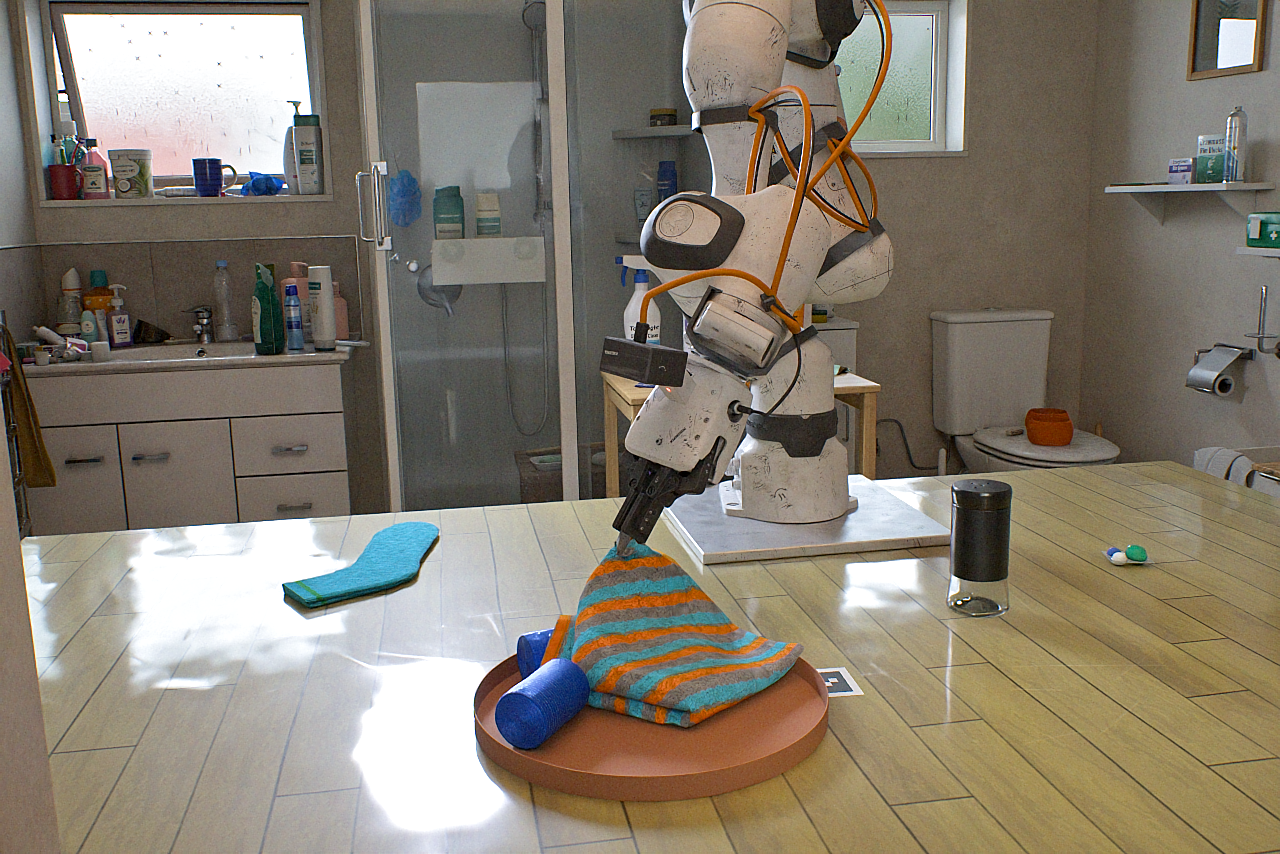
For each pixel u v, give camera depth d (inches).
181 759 35.23
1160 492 64.14
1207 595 47.60
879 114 151.62
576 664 37.31
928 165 147.87
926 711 37.45
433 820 31.43
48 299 131.02
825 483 58.08
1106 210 149.10
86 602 49.73
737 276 39.93
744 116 46.25
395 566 52.43
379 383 139.64
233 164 144.24
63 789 33.51
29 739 13.32
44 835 13.62
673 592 41.17
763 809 31.63
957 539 45.59
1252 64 120.18
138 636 45.60
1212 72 126.42
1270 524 57.51
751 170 44.68
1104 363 151.48
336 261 136.12
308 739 36.40
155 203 131.19
